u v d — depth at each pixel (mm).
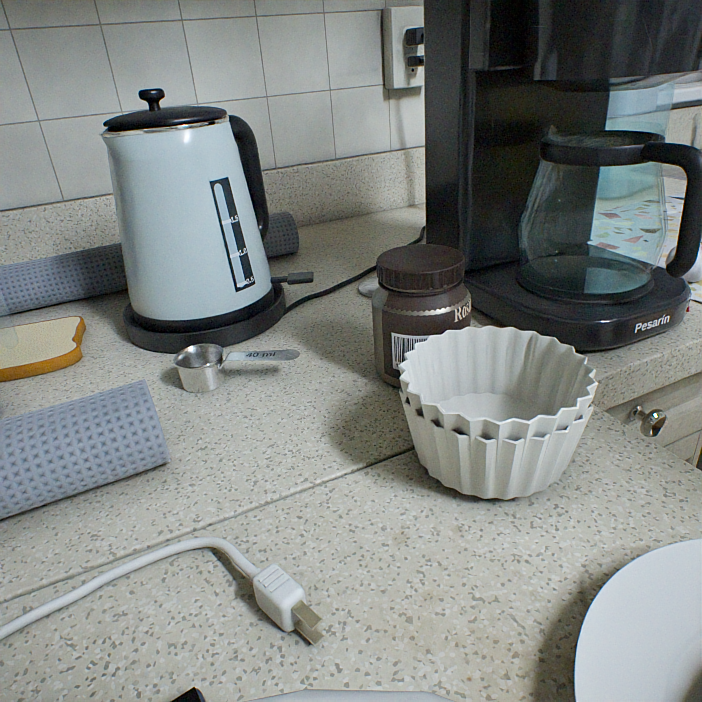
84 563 330
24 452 349
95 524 358
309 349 552
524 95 542
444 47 528
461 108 529
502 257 614
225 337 563
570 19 418
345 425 435
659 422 586
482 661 260
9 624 290
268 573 285
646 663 243
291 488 375
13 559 337
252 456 409
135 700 256
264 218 692
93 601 306
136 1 739
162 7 754
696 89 1193
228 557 326
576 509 340
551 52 441
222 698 254
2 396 514
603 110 589
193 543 329
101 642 283
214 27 790
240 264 562
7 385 532
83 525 358
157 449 379
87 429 364
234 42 809
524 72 489
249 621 288
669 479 357
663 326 514
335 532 338
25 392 517
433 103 568
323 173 935
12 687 265
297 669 263
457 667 259
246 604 297
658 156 449
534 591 291
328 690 68
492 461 320
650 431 588
